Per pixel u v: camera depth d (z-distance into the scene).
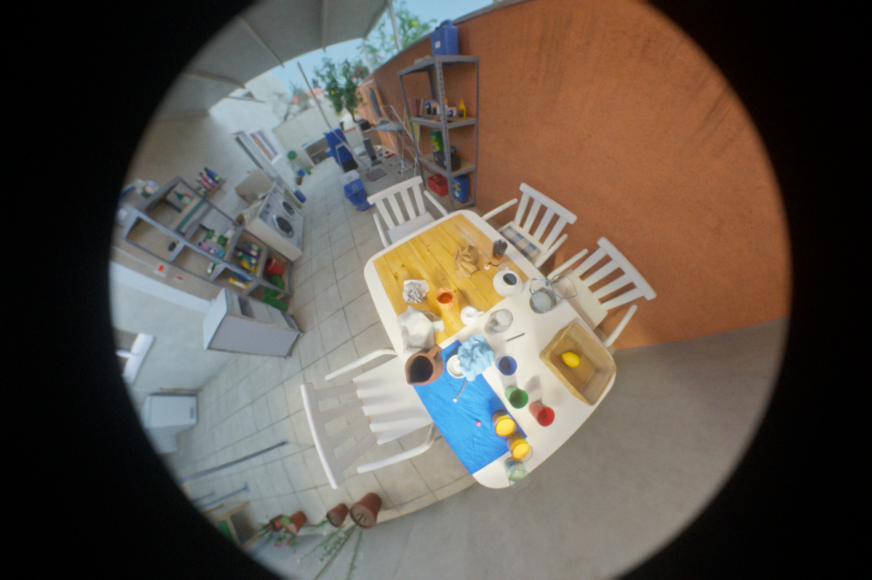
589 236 0.936
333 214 2.400
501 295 0.718
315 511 0.536
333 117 3.731
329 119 3.704
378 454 0.885
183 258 0.538
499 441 0.443
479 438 0.456
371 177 2.883
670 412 0.314
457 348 0.627
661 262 0.546
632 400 0.556
